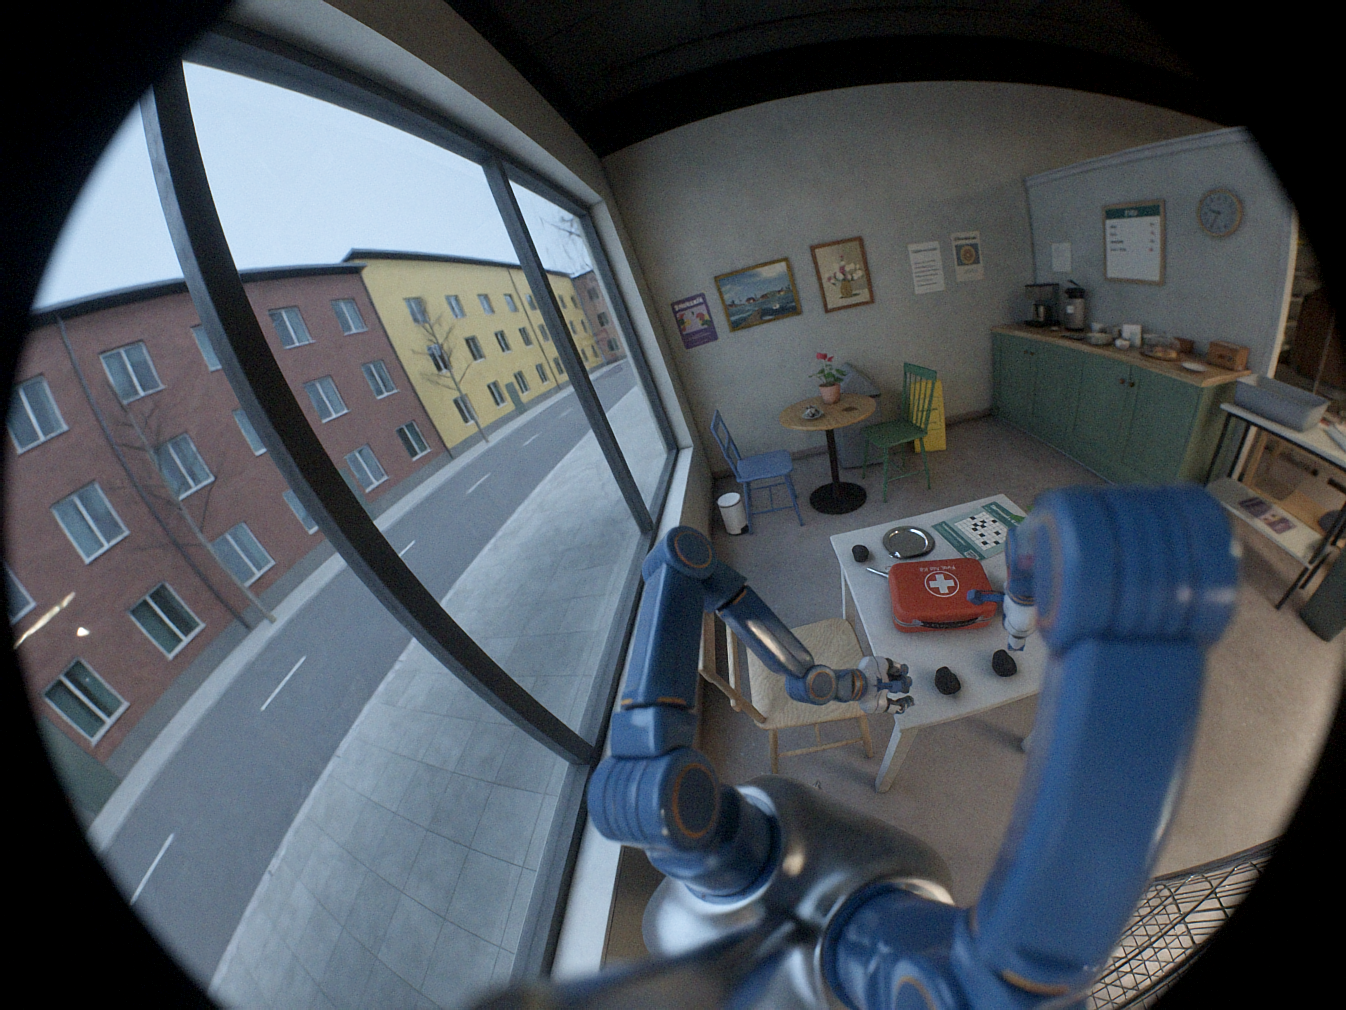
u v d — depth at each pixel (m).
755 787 0.409
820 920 0.227
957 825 0.722
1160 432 0.994
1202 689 0.054
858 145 1.715
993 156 1.495
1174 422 0.890
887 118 1.543
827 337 2.600
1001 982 0.057
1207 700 0.454
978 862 0.597
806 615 1.741
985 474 2.088
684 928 0.264
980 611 0.618
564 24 0.859
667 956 0.076
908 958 0.116
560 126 1.275
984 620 0.624
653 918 0.288
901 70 1.280
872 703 0.513
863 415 1.881
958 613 0.641
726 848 0.275
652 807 0.254
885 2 0.809
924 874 0.236
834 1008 0.146
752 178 1.981
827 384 2.173
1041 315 1.845
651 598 0.468
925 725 0.546
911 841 0.287
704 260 2.374
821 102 1.564
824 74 1.424
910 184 1.807
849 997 0.145
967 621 0.622
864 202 1.961
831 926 0.215
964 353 2.464
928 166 1.691
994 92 1.171
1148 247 0.860
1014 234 1.805
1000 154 1.466
